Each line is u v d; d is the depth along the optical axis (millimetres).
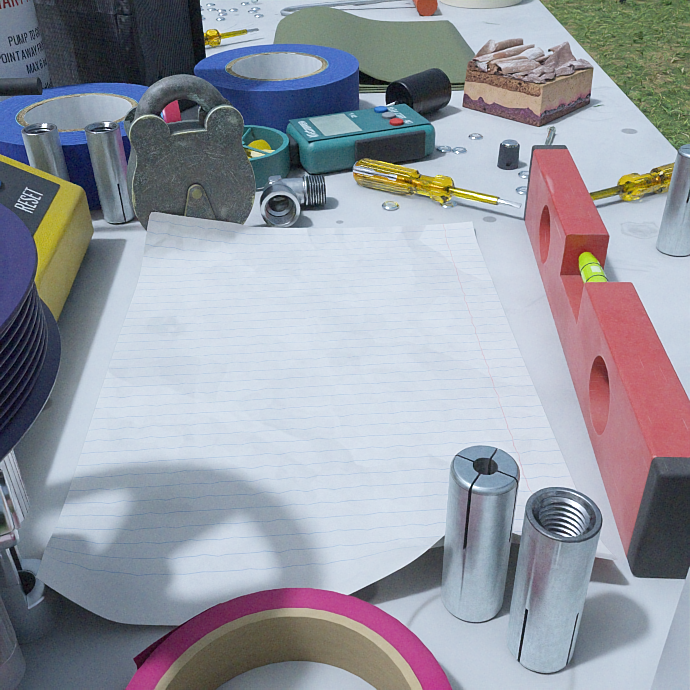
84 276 488
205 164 483
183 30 729
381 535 312
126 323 442
